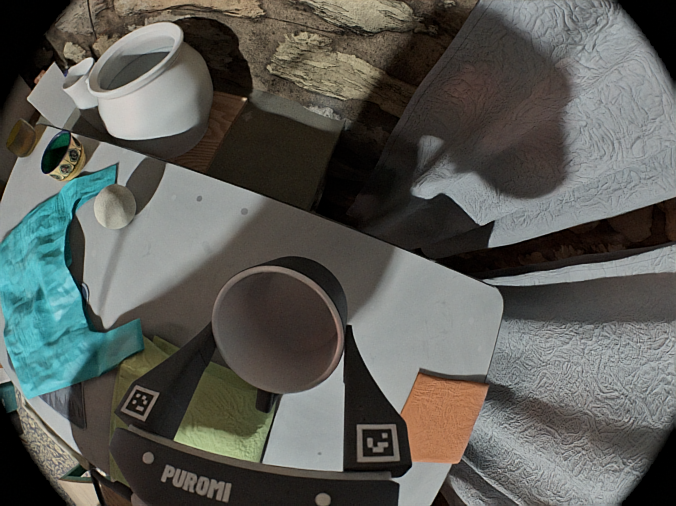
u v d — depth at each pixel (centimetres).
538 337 48.3
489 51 25.4
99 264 29.0
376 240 38.6
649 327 22.0
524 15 17.6
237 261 34.0
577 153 27.5
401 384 35.8
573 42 13.2
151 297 30.5
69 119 44.4
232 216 34.8
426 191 49.6
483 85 30.4
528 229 56.0
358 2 28.4
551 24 15.4
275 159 56.1
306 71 47.3
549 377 43.0
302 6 32.0
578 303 44.3
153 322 30.0
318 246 36.6
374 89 47.7
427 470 34.1
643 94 12.6
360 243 38.0
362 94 50.1
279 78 52.3
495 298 41.6
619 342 27.8
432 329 38.2
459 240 84.5
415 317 37.9
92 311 27.6
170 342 30.1
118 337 26.2
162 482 5.9
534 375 47.3
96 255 29.0
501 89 27.3
